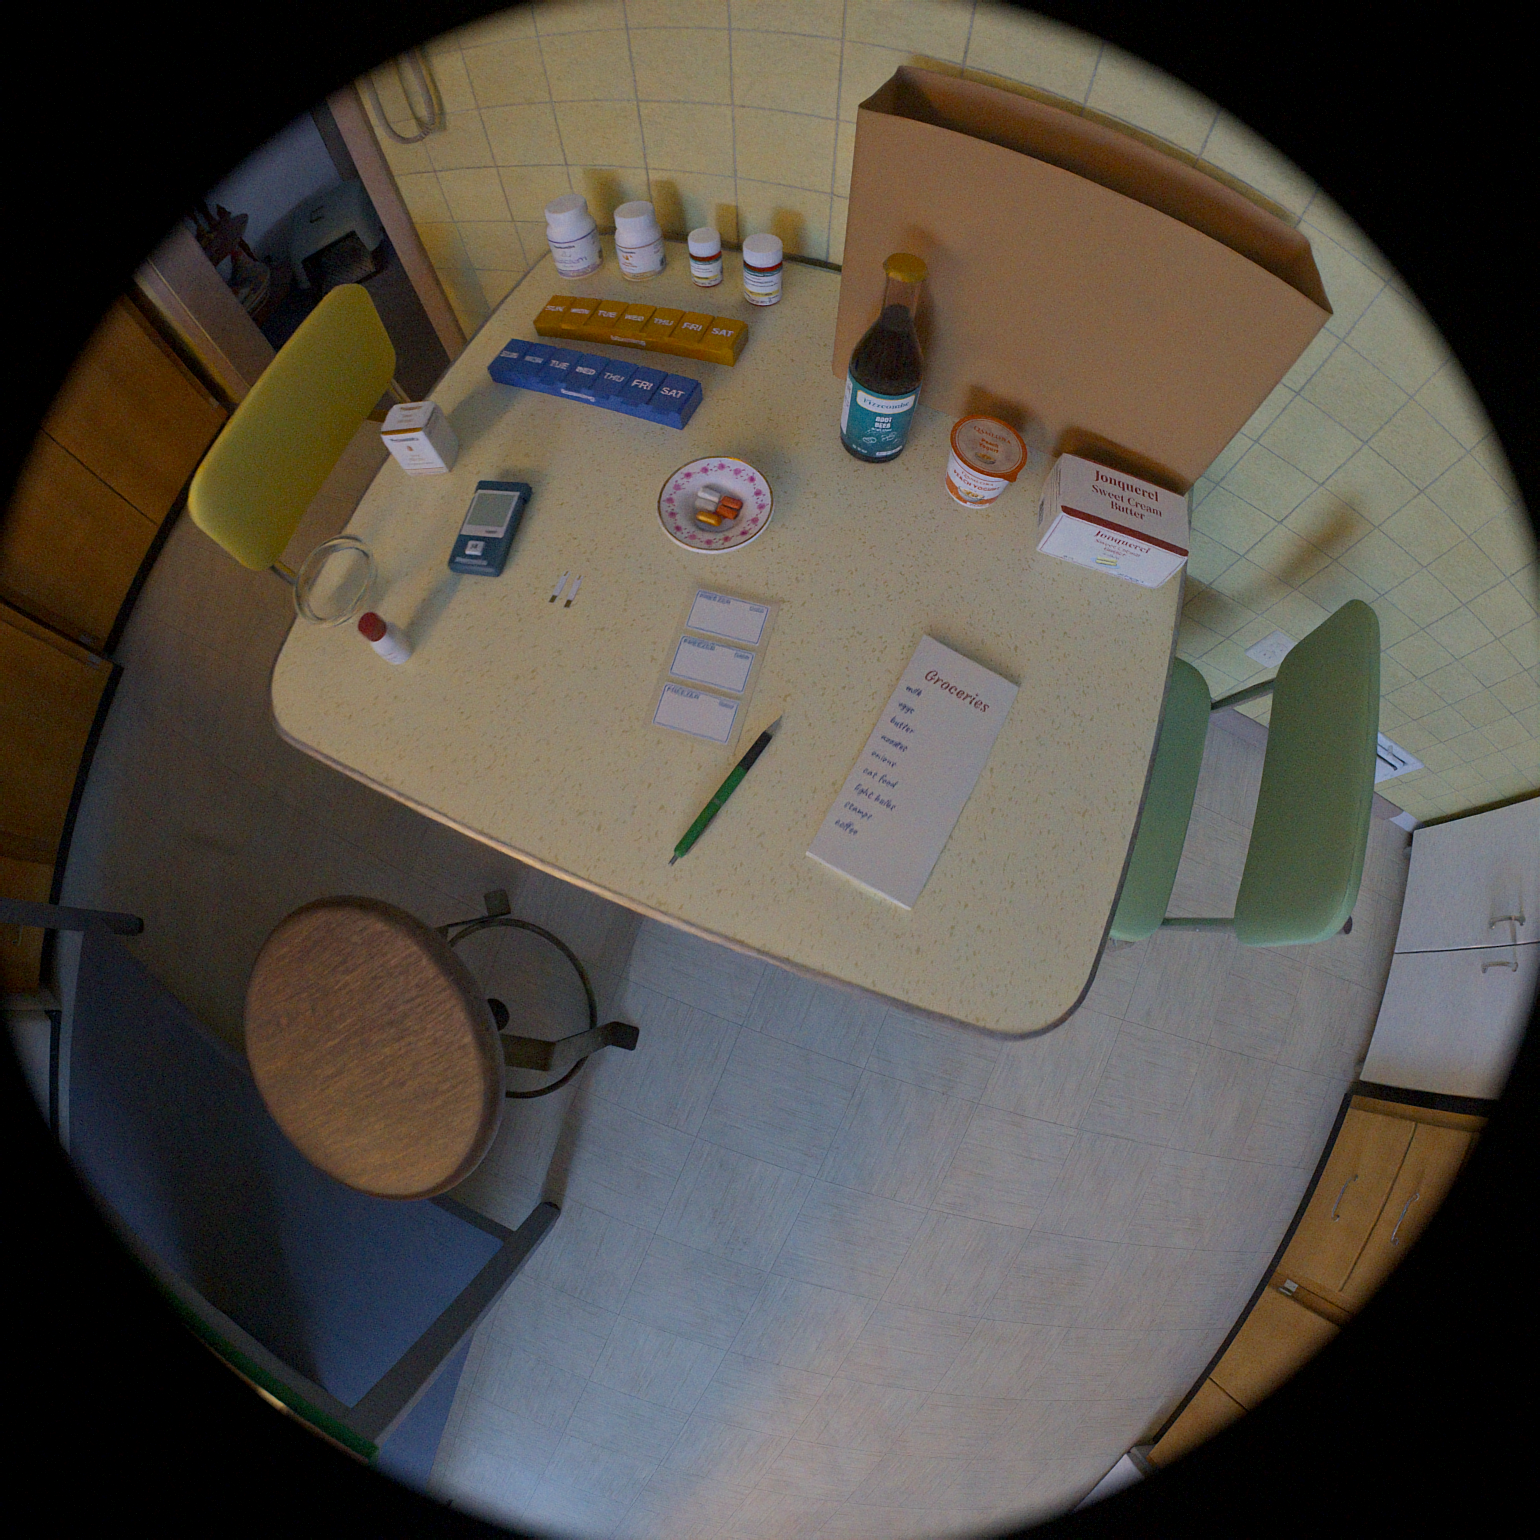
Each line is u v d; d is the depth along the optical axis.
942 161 0.357
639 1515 0.970
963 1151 1.198
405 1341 0.890
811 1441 1.045
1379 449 0.534
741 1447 1.041
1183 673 0.897
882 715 0.579
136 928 1.236
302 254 1.395
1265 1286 1.052
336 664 0.598
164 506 1.351
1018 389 0.565
